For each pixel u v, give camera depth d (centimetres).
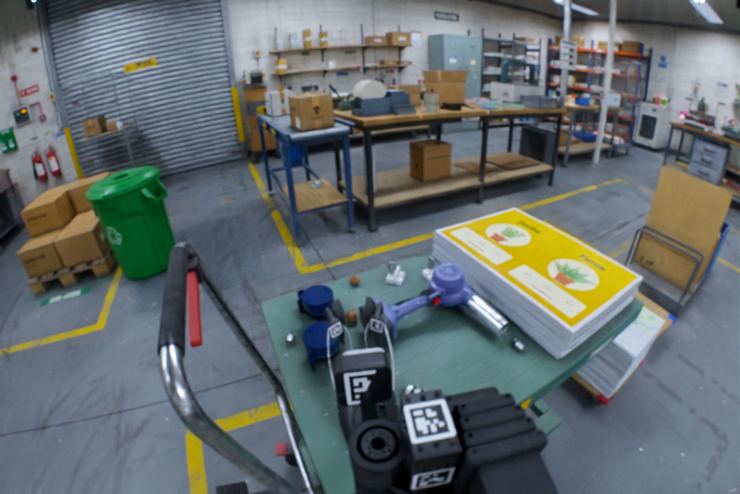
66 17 298.5
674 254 157.5
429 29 538.7
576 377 117.1
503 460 17.8
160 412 124.9
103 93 372.3
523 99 292.4
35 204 210.8
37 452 94.7
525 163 339.0
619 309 63.2
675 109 473.5
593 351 58.3
